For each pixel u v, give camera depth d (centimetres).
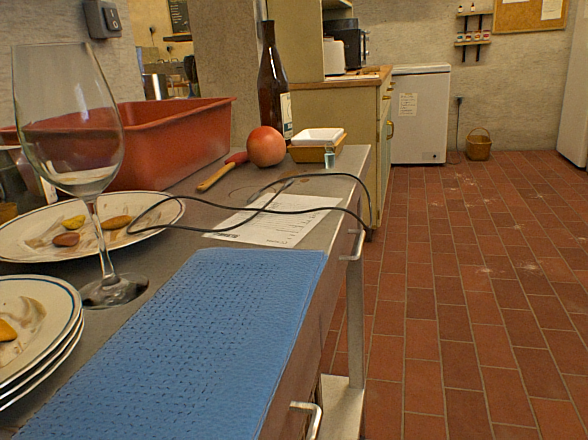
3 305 37.4
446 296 192.0
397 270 216.8
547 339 160.7
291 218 58.2
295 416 45.4
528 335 163.6
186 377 29.6
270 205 63.7
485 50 393.0
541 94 395.7
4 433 27.4
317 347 56.0
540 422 127.0
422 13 394.1
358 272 104.1
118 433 25.6
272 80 88.5
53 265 50.0
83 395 28.7
